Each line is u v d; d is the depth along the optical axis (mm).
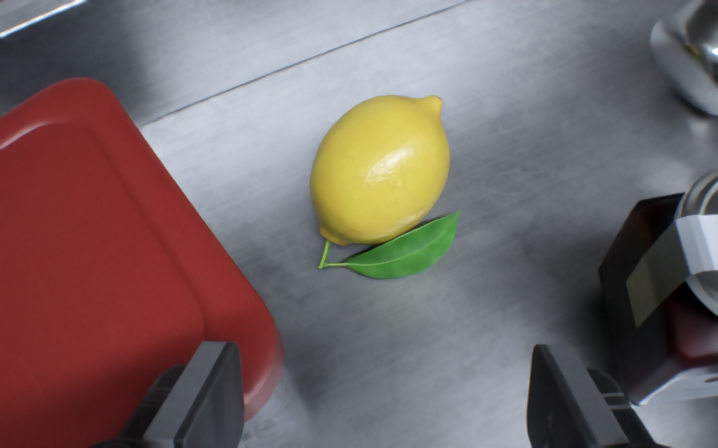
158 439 87
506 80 368
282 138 358
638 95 354
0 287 182
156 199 191
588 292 293
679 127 340
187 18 327
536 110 354
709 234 196
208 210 337
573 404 96
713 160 326
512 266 304
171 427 91
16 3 303
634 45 375
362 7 374
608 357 276
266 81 383
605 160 332
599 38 380
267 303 305
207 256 179
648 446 82
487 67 374
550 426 105
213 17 334
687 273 193
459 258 309
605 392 106
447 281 303
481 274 304
